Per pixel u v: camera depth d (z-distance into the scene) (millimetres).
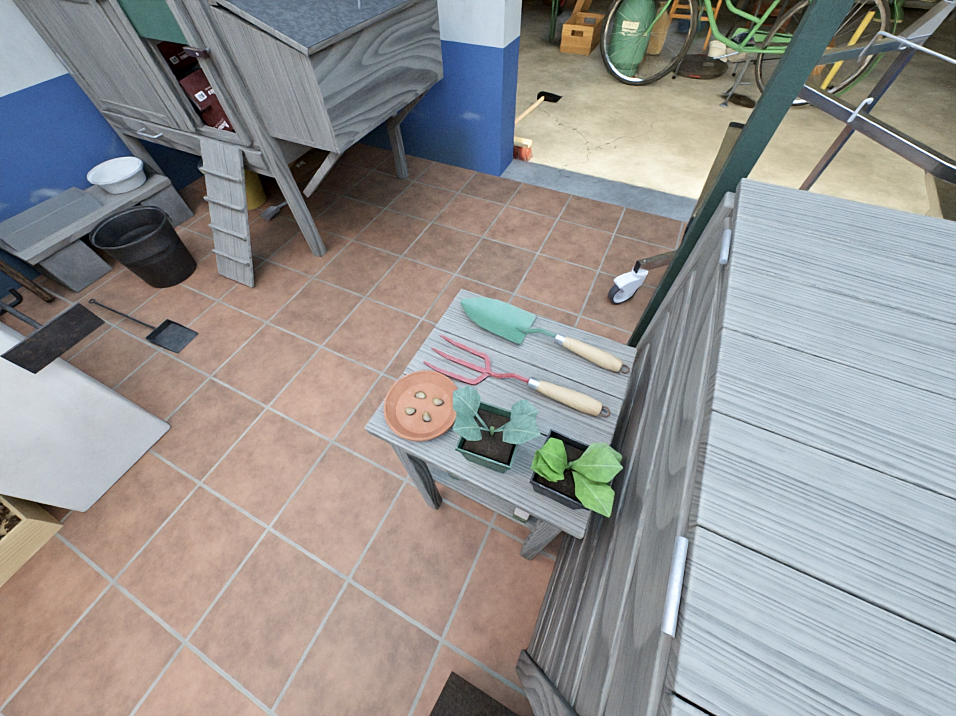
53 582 1021
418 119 2127
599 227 1877
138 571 1032
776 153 2261
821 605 264
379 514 1106
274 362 1437
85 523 1109
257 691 881
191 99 1421
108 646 936
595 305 1571
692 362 474
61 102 1630
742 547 287
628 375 656
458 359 671
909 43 890
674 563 287
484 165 2161
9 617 976
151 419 1207
